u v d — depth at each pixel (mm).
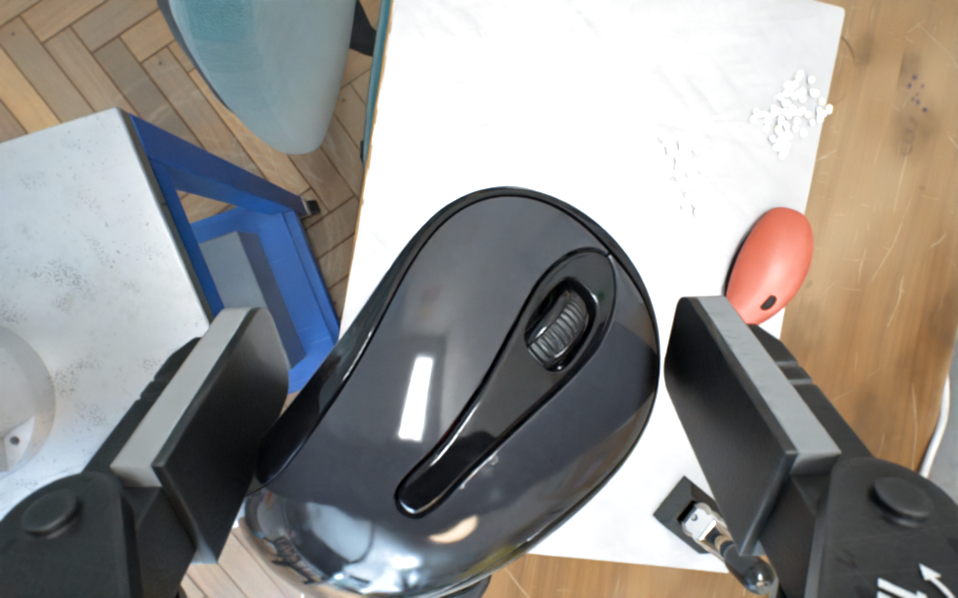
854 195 411
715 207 397
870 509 54
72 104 1017
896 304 422
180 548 69
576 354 88
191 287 395
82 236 384
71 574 51
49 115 1014
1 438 365
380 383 77
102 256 386
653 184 389
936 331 428
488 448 79
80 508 57
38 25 1000
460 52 368
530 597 406
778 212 387
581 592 410
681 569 418
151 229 389
